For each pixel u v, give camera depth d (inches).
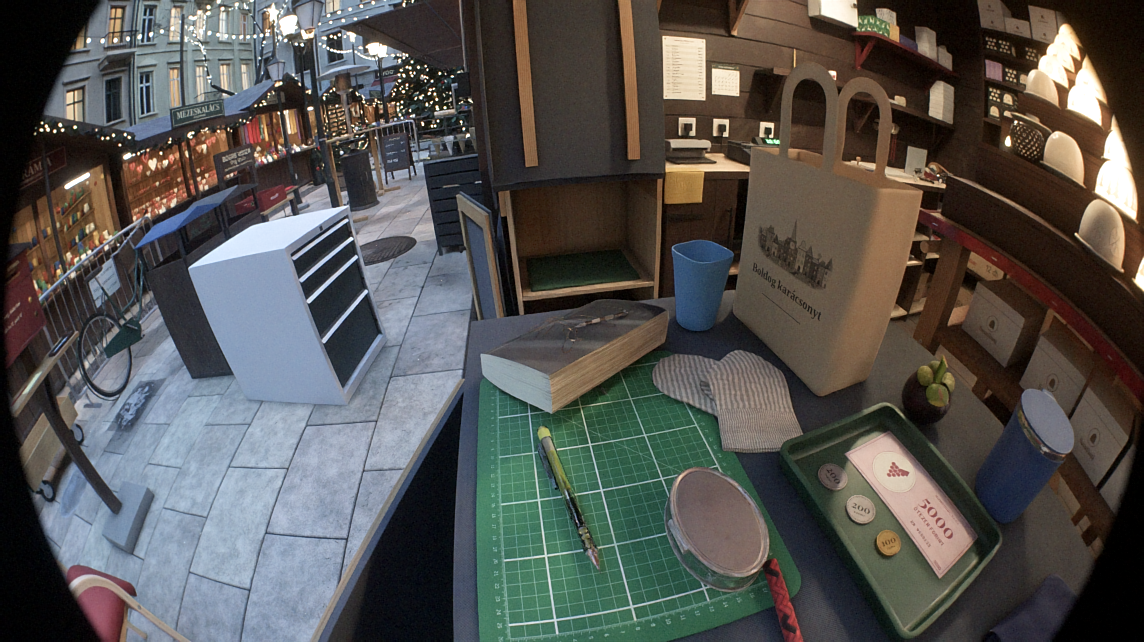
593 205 70.69
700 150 61.25
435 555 17.98
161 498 41.12
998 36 34.10
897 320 81.50
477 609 8.65
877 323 13.41
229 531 40.44
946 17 50.85
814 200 13.15
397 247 139.23
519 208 68.82
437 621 17.44
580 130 48.37
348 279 71.57
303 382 64.35
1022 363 15.89
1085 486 6.15
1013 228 12.84
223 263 51.23
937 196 63.60
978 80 51.02
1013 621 3.48
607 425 14.33
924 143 74.14
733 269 65.94
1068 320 8.55
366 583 12.33
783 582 8.18
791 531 9.92
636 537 10.40
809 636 7.00
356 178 192.23
